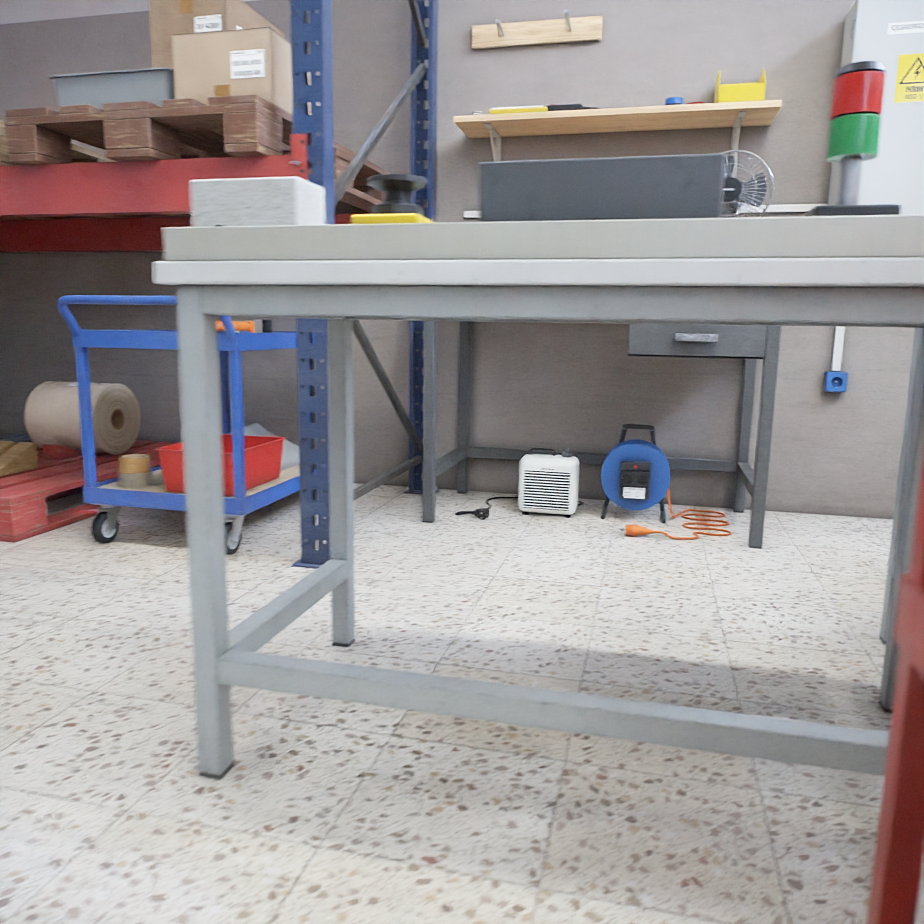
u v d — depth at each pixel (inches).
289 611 54.76
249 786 46.30
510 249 36.92
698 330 96.28
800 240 33.84
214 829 42.31
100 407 123.29
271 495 97.51
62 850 40.43
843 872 39.74
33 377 148.86
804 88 109.46
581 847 41.33
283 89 85.25
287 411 137.06
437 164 123.63
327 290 40.11
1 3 137.57
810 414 116.27
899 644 22.27
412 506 119.22
